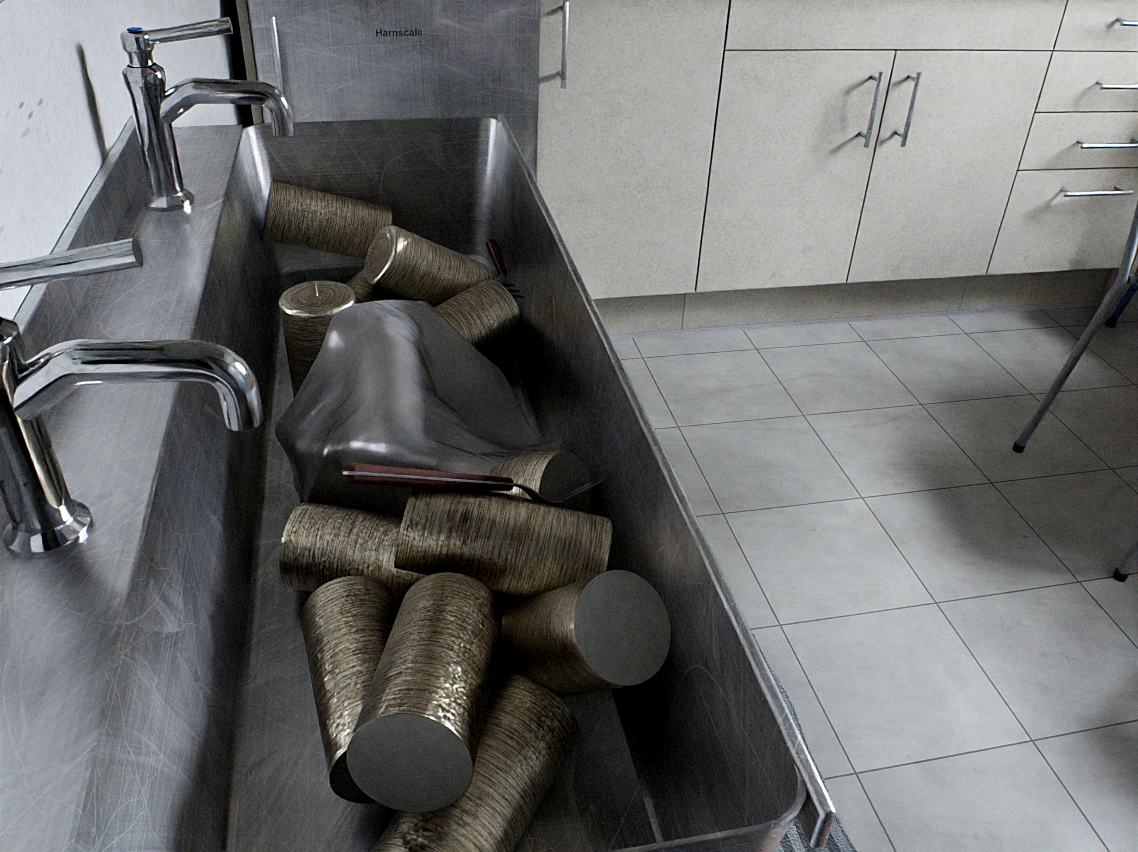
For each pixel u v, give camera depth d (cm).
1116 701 150.1
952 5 201.8
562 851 58.4
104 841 41.0
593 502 75.9
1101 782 137.5
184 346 48.4
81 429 61.7
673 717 58.1
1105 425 216.4
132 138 95.5
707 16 192.9
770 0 193.6
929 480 196.9
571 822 60.1
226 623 67.7
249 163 113.0
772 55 200.4
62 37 79.0
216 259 85.7
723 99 203.8
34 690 44.3
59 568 51.1
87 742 42.1
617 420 69.5
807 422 213.0
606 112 200.3
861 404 219.9
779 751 44.2
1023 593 170.0
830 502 189.8
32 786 40.1
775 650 157.1
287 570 72.3
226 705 63.9
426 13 178.0
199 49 147.6
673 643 58.1
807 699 148.9
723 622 50.7
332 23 175.6
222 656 65.1
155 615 53.1
